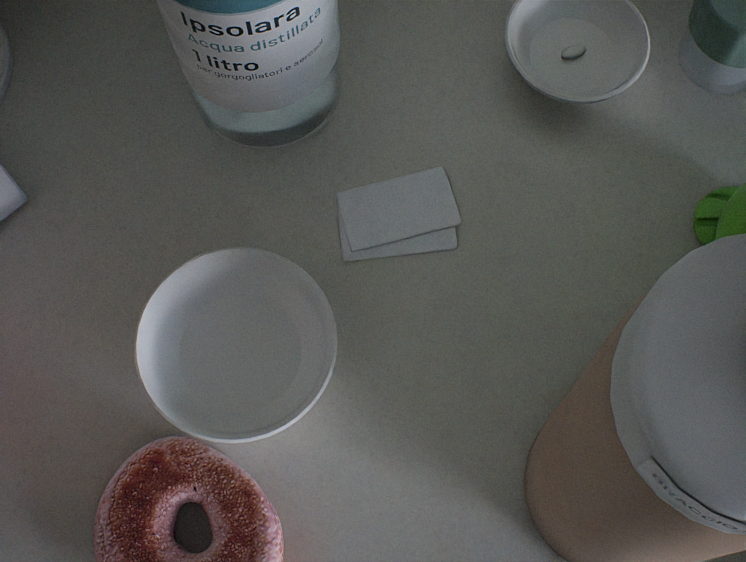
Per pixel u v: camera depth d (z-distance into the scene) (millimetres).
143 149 588
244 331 548
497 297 558
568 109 593
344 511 522
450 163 583
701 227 549
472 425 536
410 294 559
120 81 602
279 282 549
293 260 565
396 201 572
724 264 307
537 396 540
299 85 527
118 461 531
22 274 564
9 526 520
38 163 586
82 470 530
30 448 533
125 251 568
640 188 577
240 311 551
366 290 560
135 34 612
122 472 508
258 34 470
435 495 525
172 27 487
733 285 304
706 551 348
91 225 573
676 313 302
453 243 566
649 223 571
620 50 597
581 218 572
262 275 550
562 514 440
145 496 502
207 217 574
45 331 554
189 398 534
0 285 562
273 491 526
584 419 359
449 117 592
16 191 559
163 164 584
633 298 557
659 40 608
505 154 585
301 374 538
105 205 577
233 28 462
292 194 578
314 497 525
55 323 555
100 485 527
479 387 542
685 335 300
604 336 550
